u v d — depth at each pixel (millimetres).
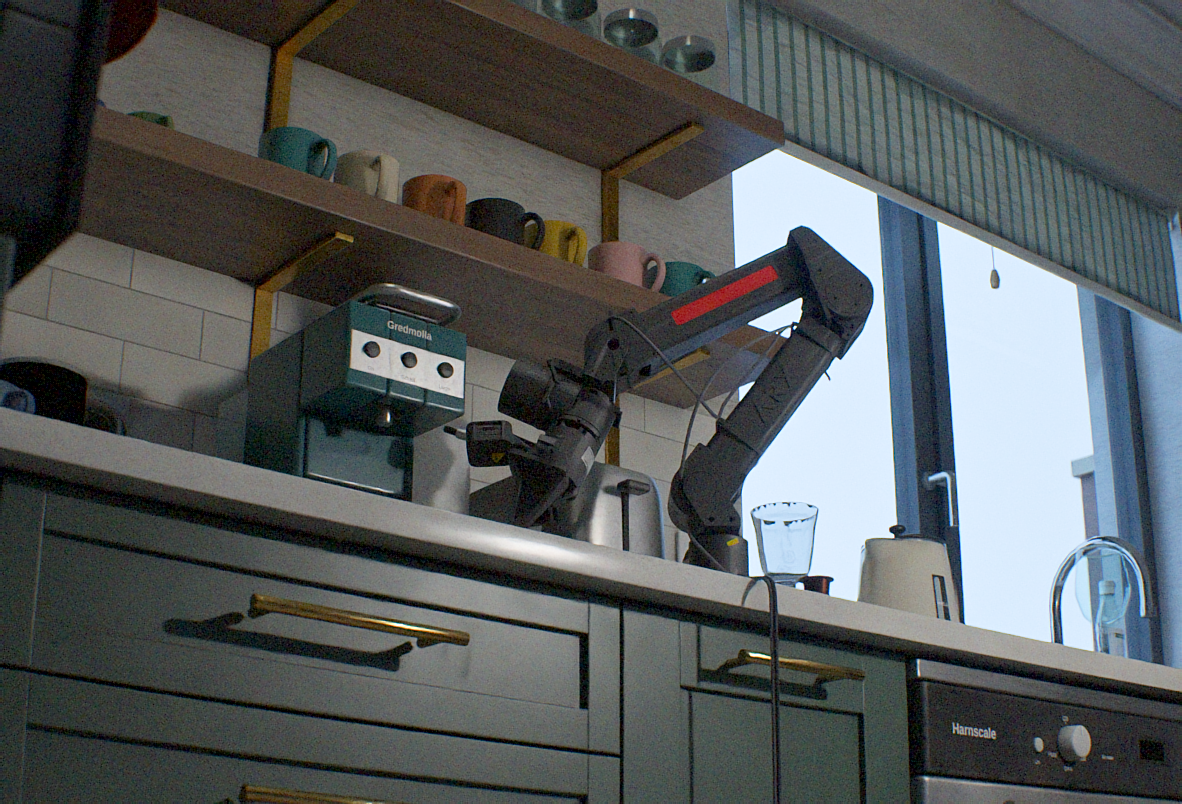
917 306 3269
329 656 1386
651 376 1833
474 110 2392
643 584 1558
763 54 2919
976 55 3332
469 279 2101
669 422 2506
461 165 2391
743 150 2497
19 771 1184
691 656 1628
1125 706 2050
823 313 1803
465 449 1916
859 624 1730
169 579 1312
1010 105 3363
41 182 598
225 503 1323
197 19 2161
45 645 1223
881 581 2285
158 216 1934
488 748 1452
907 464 3159
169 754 1272
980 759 1834
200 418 2015
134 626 1282
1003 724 1875
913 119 3157
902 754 1782
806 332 1793
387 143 2317
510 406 1781
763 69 2908
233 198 1894
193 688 1292
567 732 1510
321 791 1347
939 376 3235
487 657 1486
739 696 1664
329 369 1699
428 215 2020
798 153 2901
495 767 1451
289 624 1370
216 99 2155
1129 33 3702
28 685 1206
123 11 831
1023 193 3337
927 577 2277
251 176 1873
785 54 2958
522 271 2092
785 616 1670
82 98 606
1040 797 1893
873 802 1735
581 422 1757
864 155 3028
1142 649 3499
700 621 1647
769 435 1762
